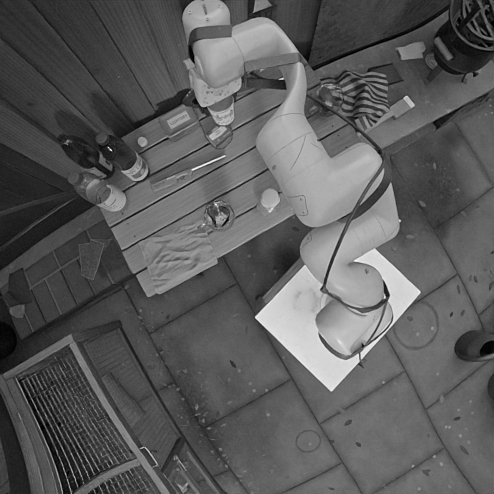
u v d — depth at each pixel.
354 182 0.426
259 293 1.749
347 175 0.426
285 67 0.462
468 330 1.714
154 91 1.007
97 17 0.626
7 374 1.226
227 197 1.060
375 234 0.508
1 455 1.121
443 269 1.752
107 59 0.760
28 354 1.721
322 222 0.452
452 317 1.724
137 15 0.674
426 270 1.753
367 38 1.277
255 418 1.681
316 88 1.097
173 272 1.034
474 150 1.825
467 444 1.644
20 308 1.564
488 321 1.717
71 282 1.604
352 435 1.664
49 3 0.584
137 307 1.747
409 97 1.334
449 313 1.727
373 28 1.210
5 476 1.115
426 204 1.791
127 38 0.734
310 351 1.008
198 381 1.703
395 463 1.639
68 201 1.400
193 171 1.070
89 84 0.805
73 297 1.603
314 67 1.389
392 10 1.139
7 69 0.641
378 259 1.035
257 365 1.709
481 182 1.803
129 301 1.751
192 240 1.045
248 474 1.646
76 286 1.602
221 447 1.665
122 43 0.743
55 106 0.800
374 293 0.547
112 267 1.609
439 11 1.413
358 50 1.421
